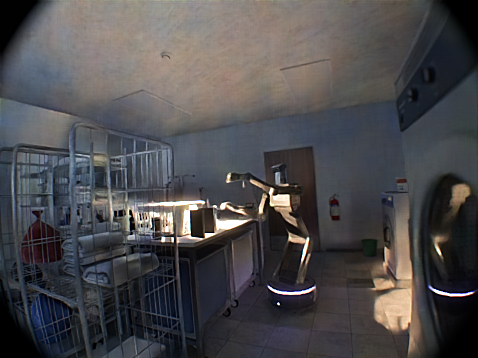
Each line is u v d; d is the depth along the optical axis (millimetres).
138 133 5219
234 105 3972
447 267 811
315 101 3991
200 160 5473
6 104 2769
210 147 5385
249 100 3790
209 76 2912
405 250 2534
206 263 1979
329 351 1616
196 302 1635
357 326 1896
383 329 1789
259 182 2177
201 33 2070
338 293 2594
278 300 2271
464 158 417
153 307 1885
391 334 1699
